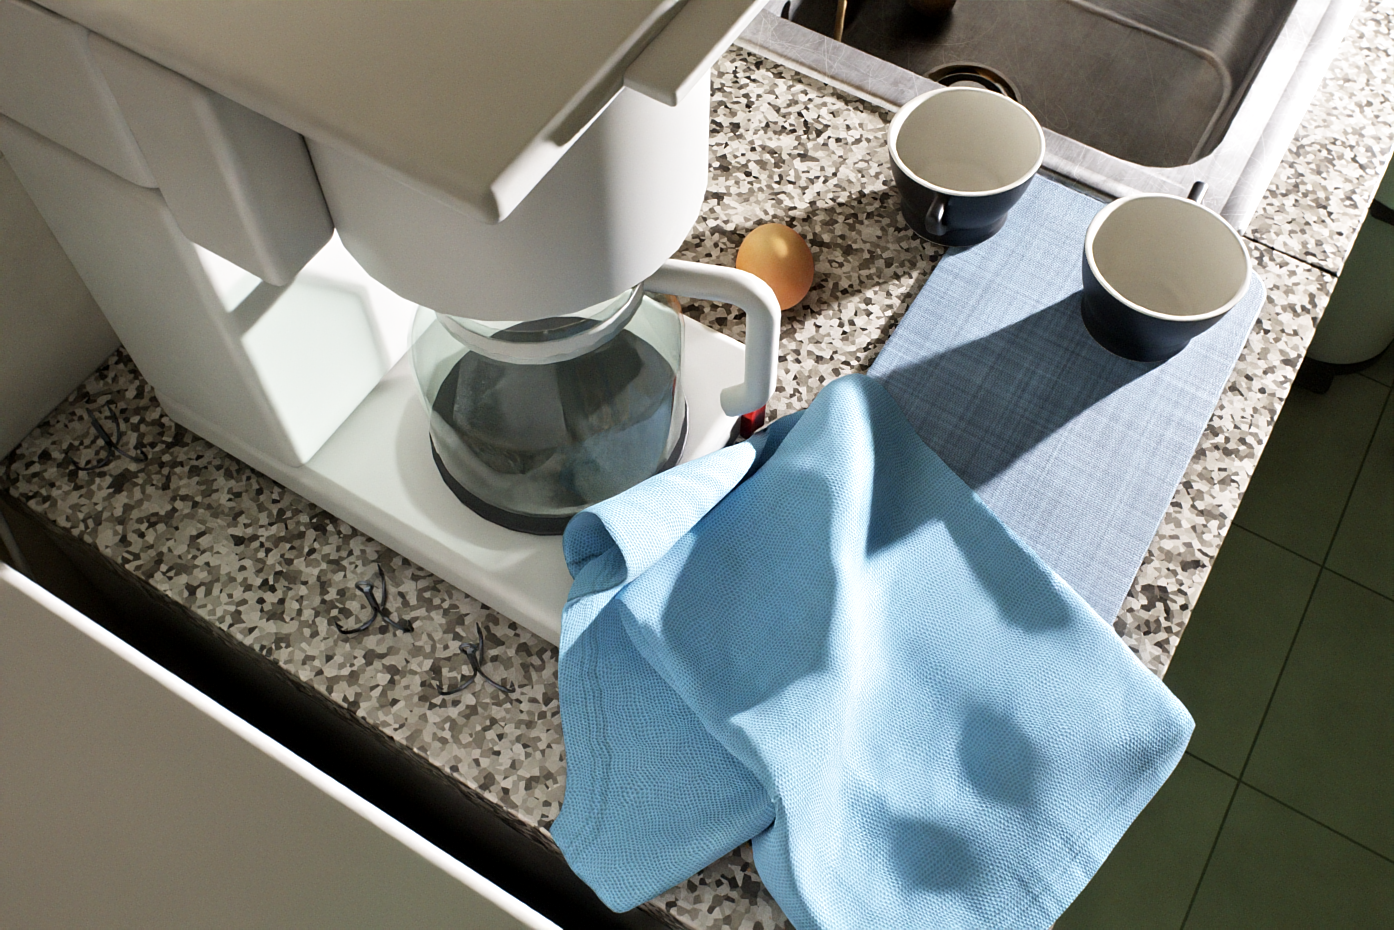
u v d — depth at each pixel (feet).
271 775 1.224
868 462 2.123
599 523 1.991
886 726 1.995
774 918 1.862
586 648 1.981
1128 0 3.656
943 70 3.574
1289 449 5.788
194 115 1.302
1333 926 4.718
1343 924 4.722
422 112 1.186
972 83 3.542
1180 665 5.236
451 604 2.105
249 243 1.474
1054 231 2.541
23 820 1.196
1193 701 5.157
